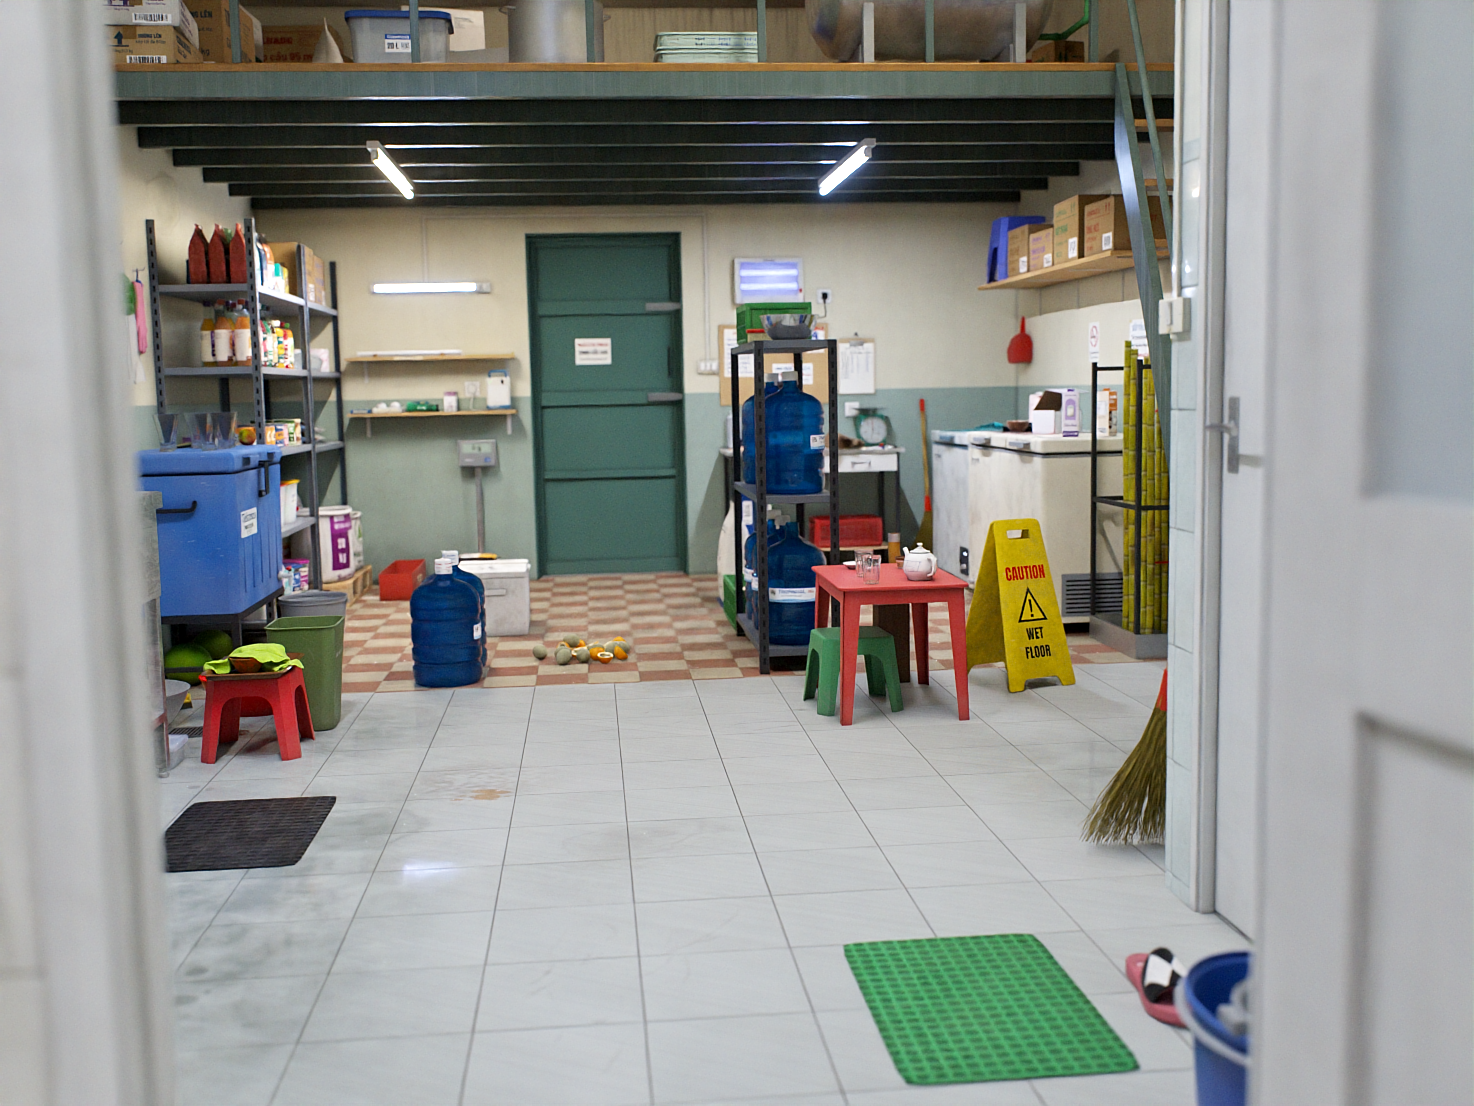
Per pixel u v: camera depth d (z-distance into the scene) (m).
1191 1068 2.360
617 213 8.509
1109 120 6.052
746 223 8.596
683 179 7.487
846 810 3.837
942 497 8.286
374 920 3.103
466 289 8.451
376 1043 2.513
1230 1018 1.888
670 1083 2.345
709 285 8.614
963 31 5.693
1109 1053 2.404
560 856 3.505
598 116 5.851
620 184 7.936
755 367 5.546
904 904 3.131
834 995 2.672
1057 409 7.162
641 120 5.869
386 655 6.274
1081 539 6.367
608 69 5.327
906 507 8.872
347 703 5.308
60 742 1.166
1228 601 2.928
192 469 5.446
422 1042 2.513
